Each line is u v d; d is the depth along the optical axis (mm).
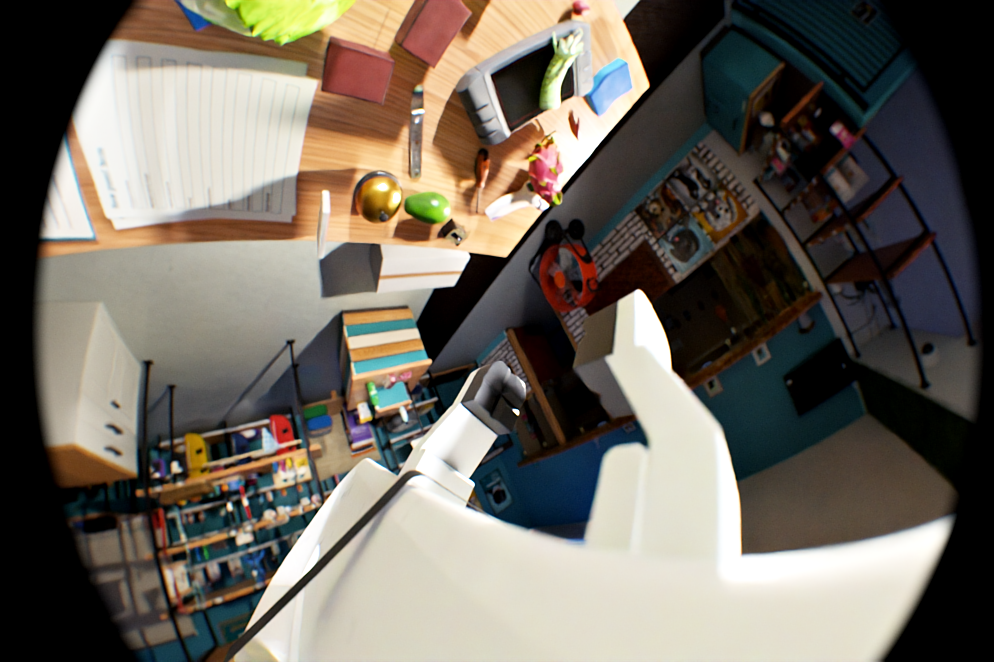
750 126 1244
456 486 72
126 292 467
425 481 67
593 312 3217
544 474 4037
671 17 844
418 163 356
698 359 4353
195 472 978
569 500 3703
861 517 535
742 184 1762
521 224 642
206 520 1399
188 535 1149
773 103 1048
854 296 998
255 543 1702
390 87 238
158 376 894
